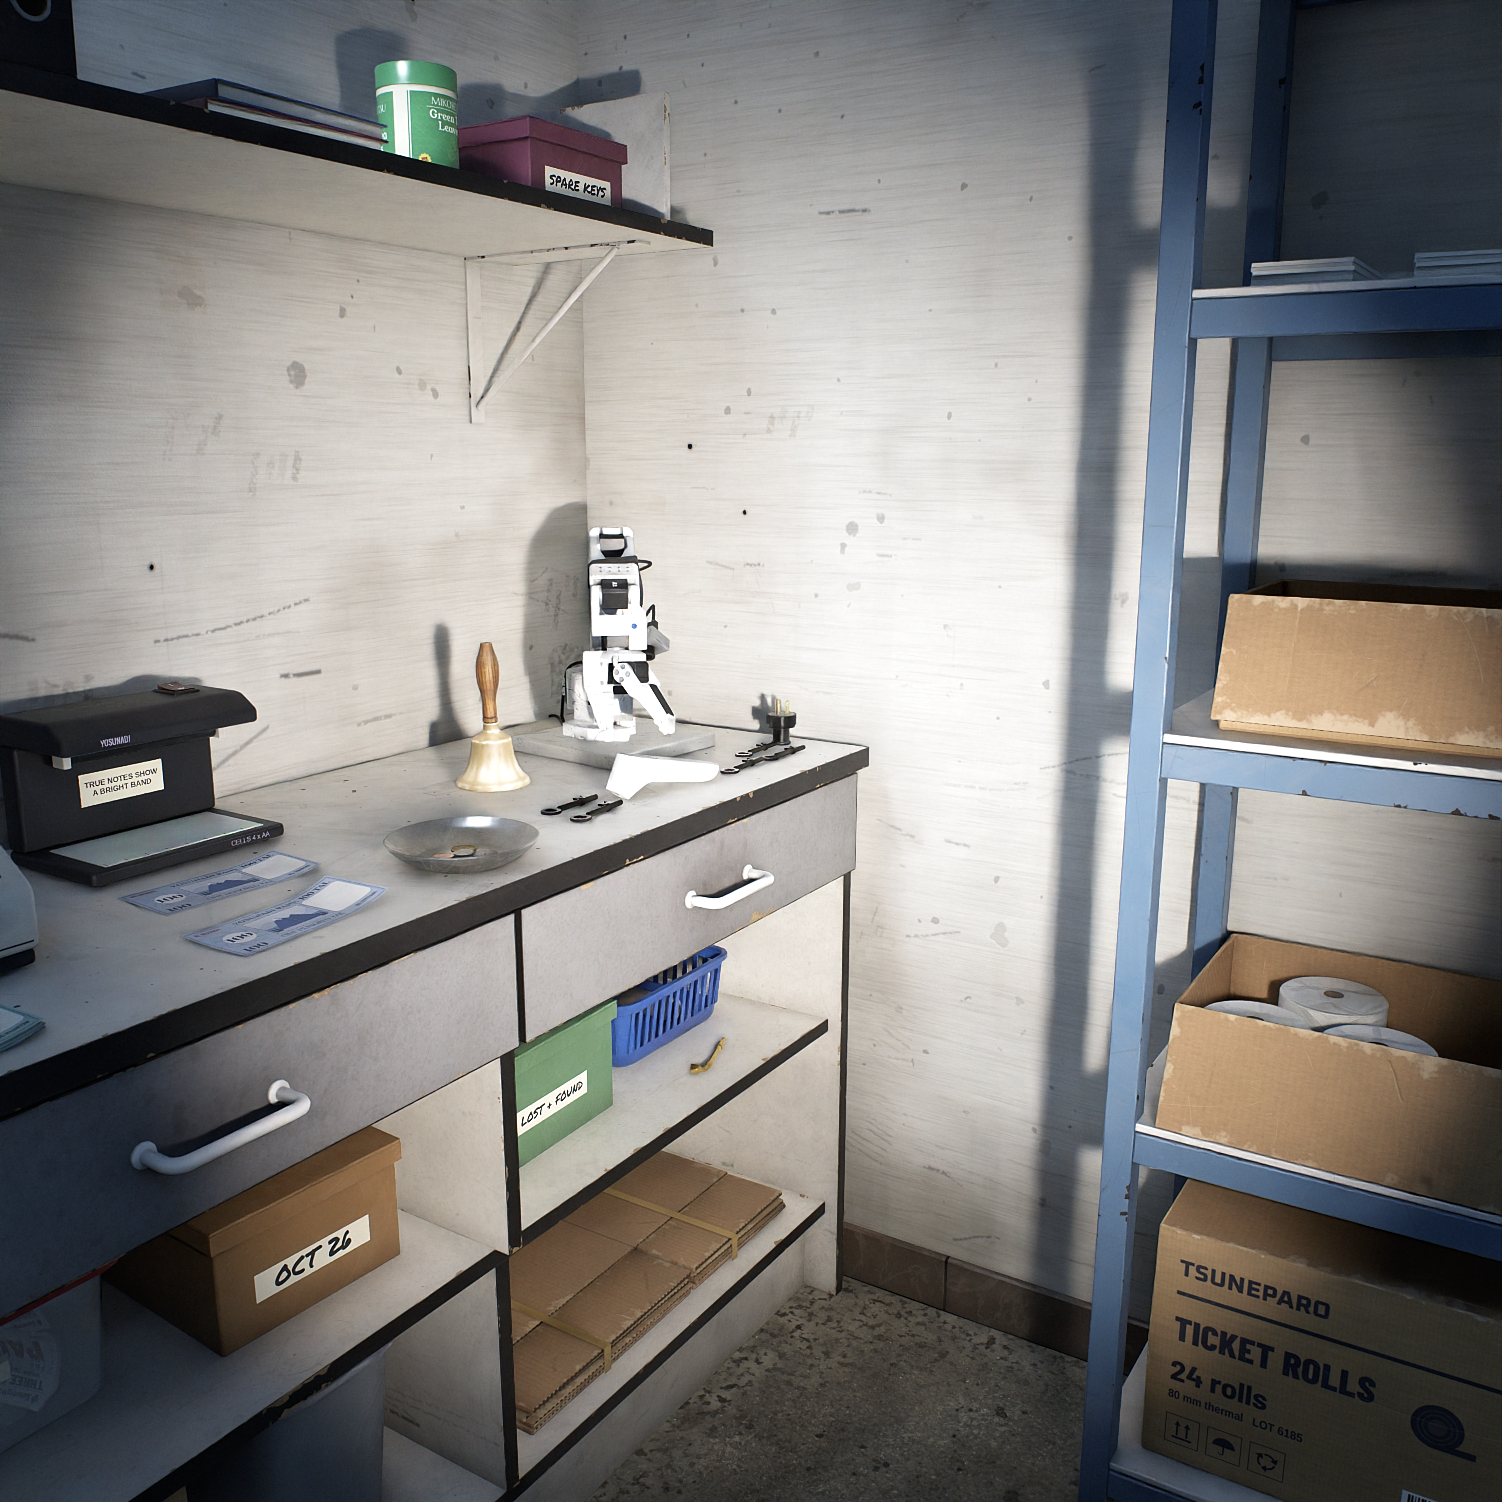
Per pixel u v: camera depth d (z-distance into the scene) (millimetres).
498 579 1801
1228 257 1422
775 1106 1876
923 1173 1835
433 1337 1347
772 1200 1808
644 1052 1672
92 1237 868
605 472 1909
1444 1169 1153
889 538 1692
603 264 1580
